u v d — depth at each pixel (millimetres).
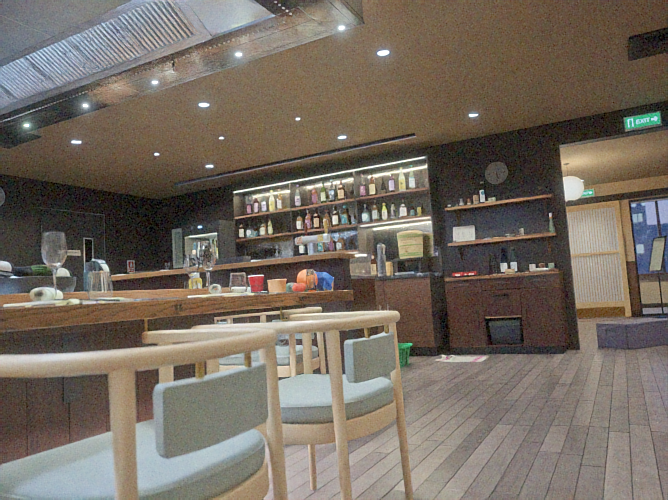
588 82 4706
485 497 1873
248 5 2620
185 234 7562
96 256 7561
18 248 6573
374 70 4158
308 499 1959
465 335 5795
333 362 1476
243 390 1044
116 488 836
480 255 6146
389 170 6699
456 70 4259
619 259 9646
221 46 2913
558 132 5807
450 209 6119
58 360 847
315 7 2580
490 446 2459
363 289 4817
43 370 848
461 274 5913
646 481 1923
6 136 4082
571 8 3400
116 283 5795
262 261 4735
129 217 8120
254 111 4893
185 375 2217
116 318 1385
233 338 1007
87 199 7501
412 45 3773
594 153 7411
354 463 2340
